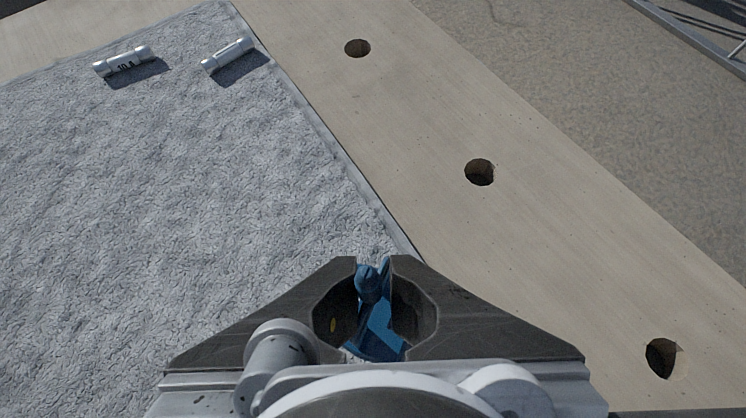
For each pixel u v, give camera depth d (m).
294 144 0.237
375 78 0.264
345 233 0.211
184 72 0.266
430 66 0.267
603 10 1.428
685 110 1.222
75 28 0.296
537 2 1.458
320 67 0.270
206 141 0.240
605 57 1.329
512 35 1.388
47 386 0.182
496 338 0.098
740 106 1.222
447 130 0.244
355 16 0.291
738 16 1.392
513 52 1.352
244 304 0.196
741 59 1.305
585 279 0.200
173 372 0.088
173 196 0.224
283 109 0.249
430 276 0.140
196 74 0.265
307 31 0.286
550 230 0.213
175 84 0.262
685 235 1.045
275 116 0.247
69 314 0.197
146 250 0.210
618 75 1.292
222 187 0.226
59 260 0.210
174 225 0.216
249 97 0.255
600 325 0.190
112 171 0.233
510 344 0.095
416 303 0.134
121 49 0.278
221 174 0.230
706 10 1.411
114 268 0.207
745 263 1.007
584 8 1.436
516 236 0.212
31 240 0.215
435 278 0.138
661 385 0.178
